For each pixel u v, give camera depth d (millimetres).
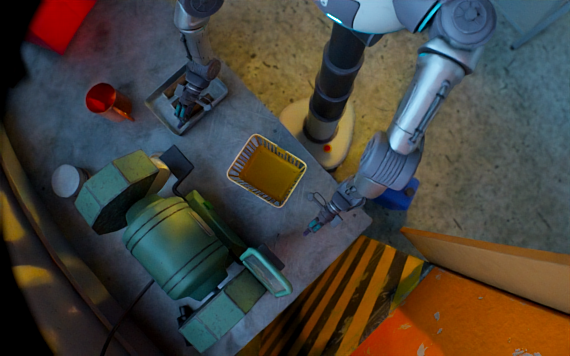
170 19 846
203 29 577
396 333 660
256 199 805
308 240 806
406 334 628
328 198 828
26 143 743
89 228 739
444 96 425
